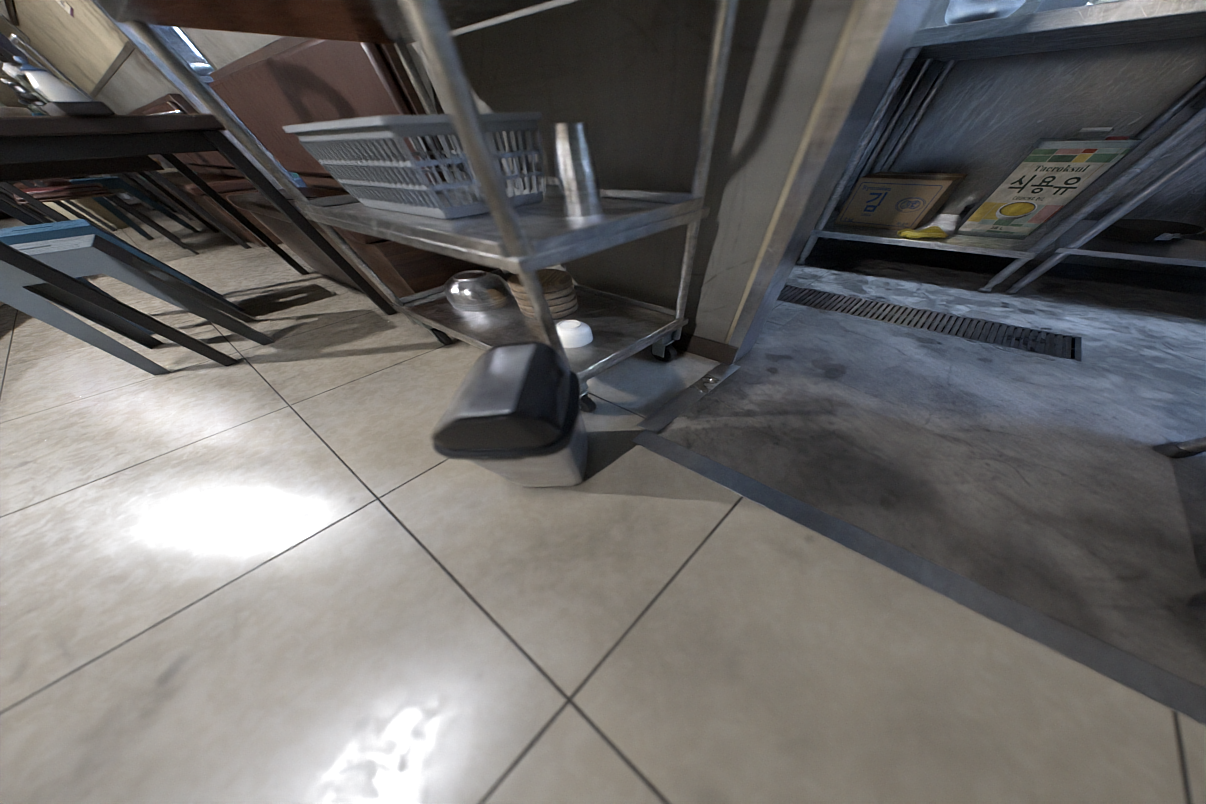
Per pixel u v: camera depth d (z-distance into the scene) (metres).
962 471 0.645
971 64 1.186
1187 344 0.943
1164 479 0.614
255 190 2.040
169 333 0.919
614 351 0.720
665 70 0.489
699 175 0.512
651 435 0.749
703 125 0.455
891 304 1.209
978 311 1.143
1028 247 1.133
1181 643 0.430
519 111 0.679
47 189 1.897
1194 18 0.721
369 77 0.739
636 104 0.547
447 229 0.507
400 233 0.494
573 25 0.508
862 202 1.348
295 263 1.685
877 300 1.239
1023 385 0.834
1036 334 1.014
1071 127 1.176
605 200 0.647
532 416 0.351
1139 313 1.089
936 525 0.564
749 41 0.418
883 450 0.692
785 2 0.377
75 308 1.007
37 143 0.637
